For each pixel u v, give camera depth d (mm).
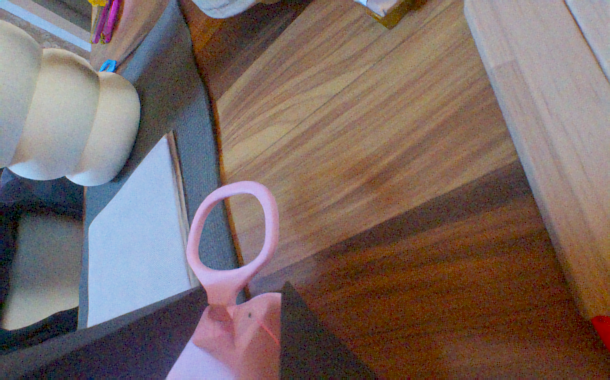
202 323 92
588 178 65
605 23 68
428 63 101
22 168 208
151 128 244
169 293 167
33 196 372
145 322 68
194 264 104
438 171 92
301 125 134
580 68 70
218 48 200
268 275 129
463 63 93
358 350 97
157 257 185
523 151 74
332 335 52
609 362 62
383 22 115
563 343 67
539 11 77
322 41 136
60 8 1721
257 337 84
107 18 395
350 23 127
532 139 73
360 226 105
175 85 226
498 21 83
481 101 88
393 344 90
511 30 81
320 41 137
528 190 76
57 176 231
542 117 72
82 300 263
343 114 120
